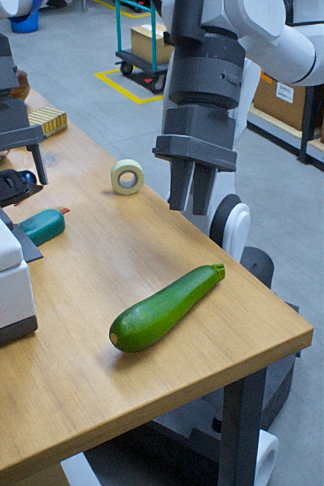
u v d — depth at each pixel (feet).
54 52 15.223
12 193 2.745
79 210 3.247
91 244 2.981
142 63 12.762
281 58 2.816
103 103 12.358
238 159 10.162
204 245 2.948
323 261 7.768
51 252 2.934
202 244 2.956
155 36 11.998
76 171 3.613
